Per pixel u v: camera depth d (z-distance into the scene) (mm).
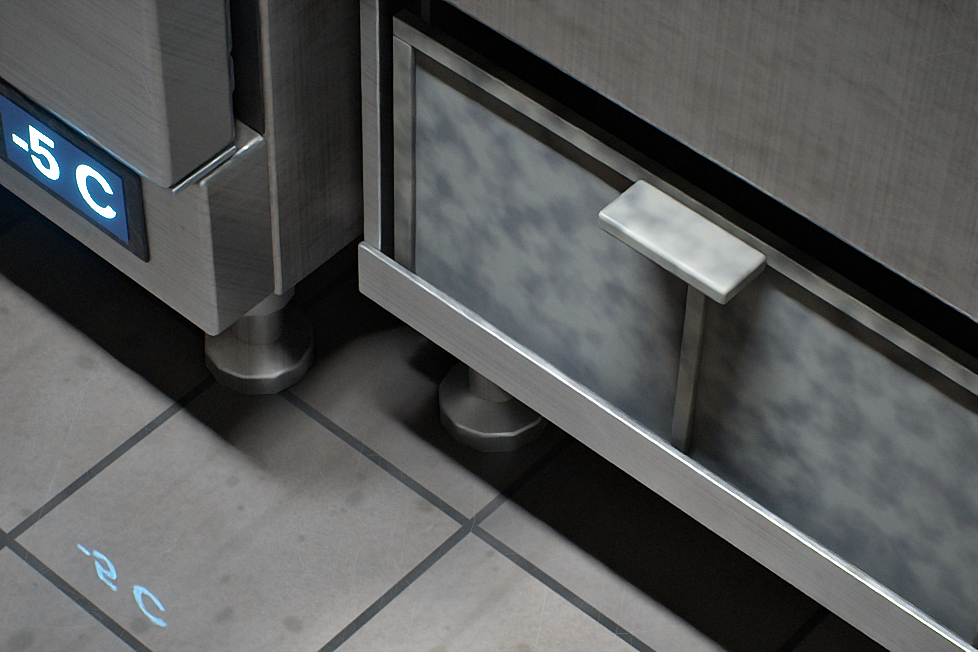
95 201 1127
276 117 1073
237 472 1213
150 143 1031
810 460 1004
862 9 827
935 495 962
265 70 1052
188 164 1047
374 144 1076
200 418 1234
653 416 1062
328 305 1285
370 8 1022
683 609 1166
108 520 1192
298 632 1152
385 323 1278
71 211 1155
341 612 1160
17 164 1160
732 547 1190
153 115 1017
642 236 950
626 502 1206
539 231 1043
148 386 1247
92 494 1202
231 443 1225
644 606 1166
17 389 1244
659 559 1184
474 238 1078
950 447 940
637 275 1014
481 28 1024
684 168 986
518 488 1211
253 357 1239
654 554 1186
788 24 855
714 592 1172
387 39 1037
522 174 1028
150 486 1206
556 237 1037
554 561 1182
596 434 1078
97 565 1174
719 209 954
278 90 1064
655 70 916
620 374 1061
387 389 1249
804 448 1002
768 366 989
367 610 1162
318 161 1116
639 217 956
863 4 825
